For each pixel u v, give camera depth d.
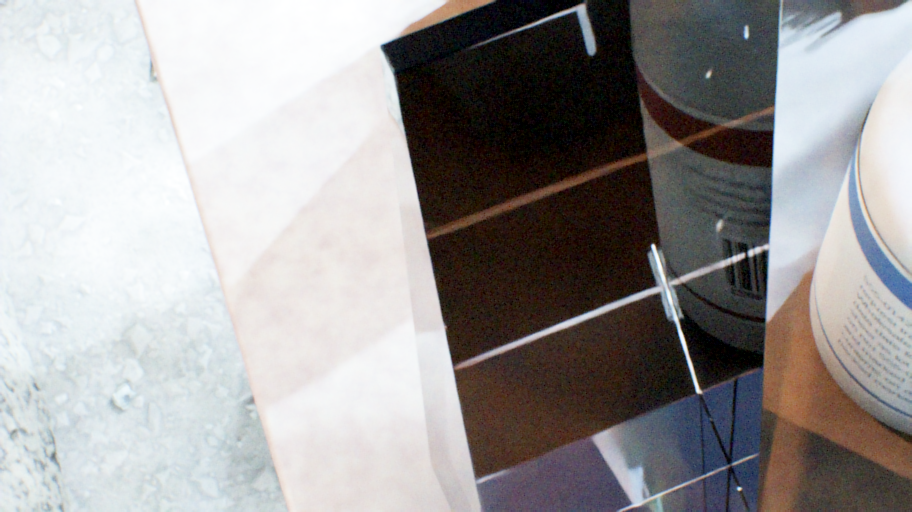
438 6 0.538
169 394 1.307
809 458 0.492
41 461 1.274
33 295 1.333
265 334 0.507
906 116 0.414
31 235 1.348
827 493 0.489
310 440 0.497
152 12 0.540
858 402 0.491
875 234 0.425
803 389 0.499
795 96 0.526
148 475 1.288
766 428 0.495
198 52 0.535
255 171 0.523
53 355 1.318
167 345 1.318
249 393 1.305
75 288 1.334
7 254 1.344
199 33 0.537
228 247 0.516
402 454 0.495
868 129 0.424
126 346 1.319
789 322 0.505
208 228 0.518
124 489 1.286
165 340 1.320
